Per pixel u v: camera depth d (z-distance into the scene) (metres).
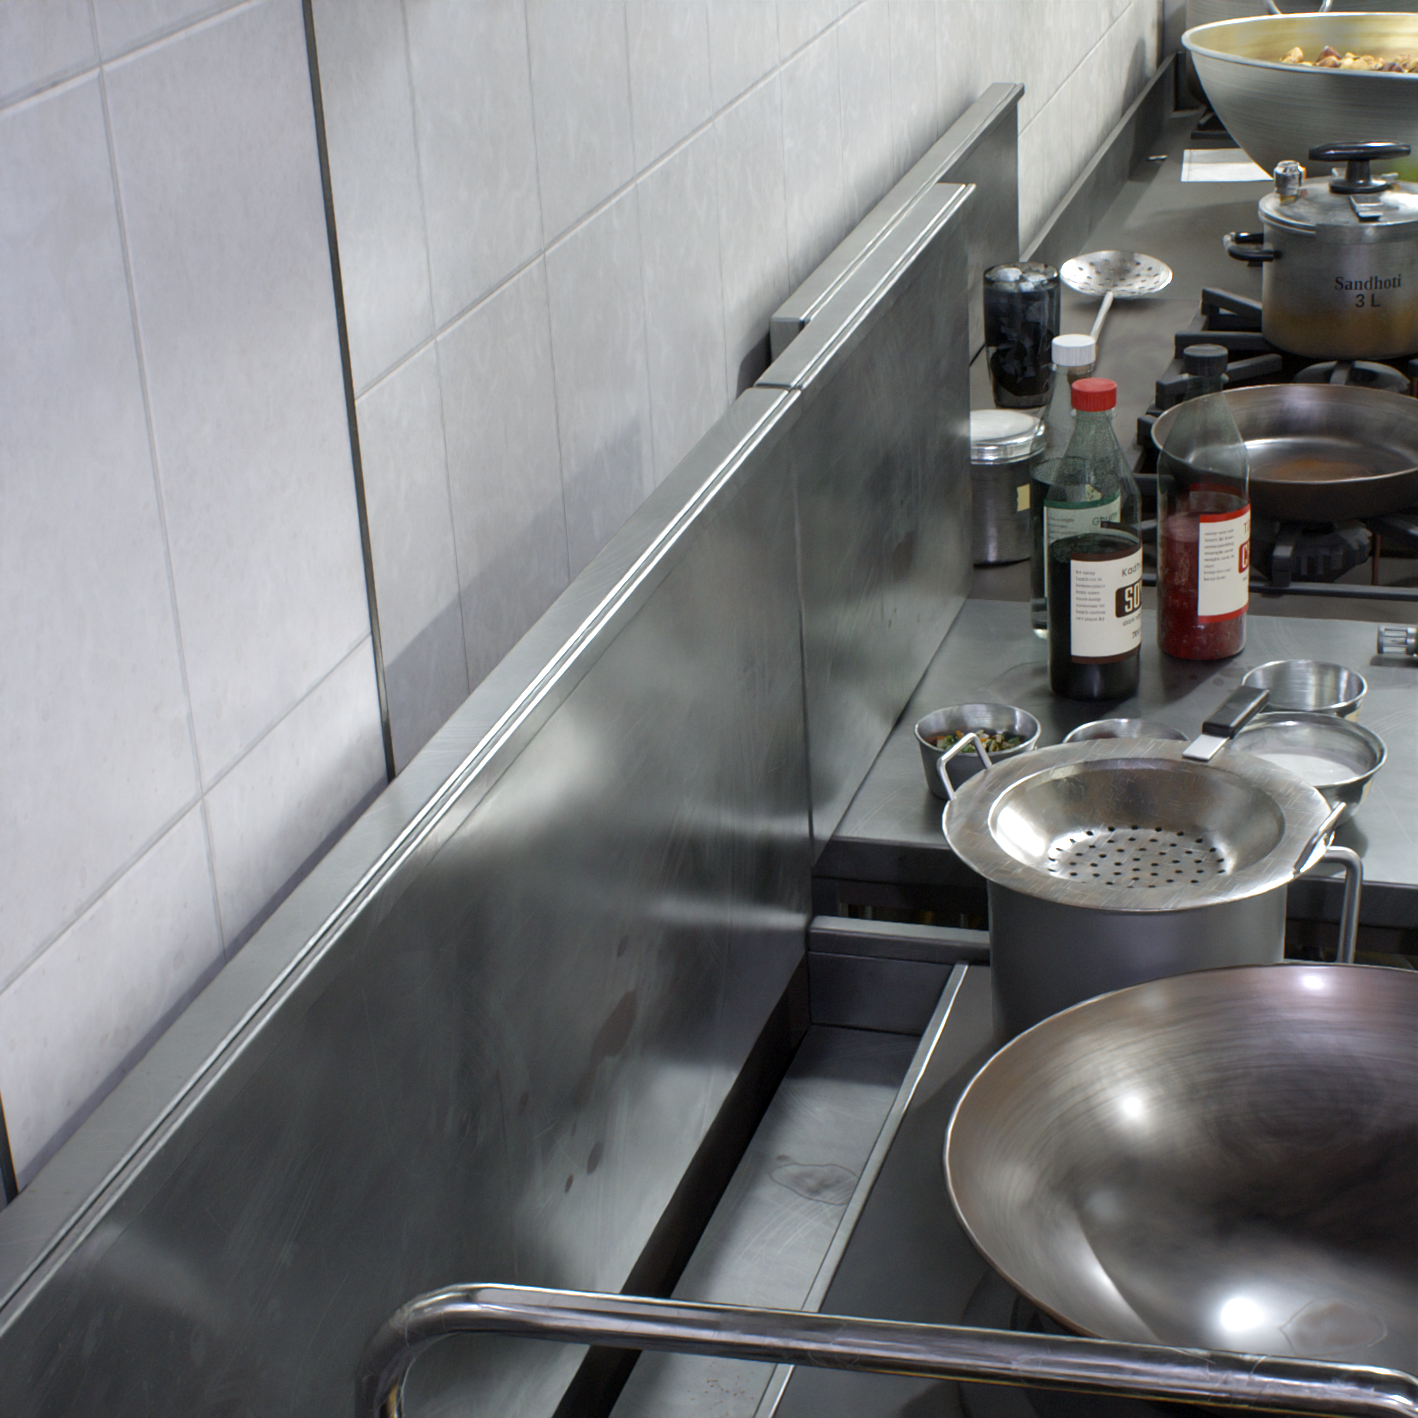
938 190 2.294
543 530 1.989
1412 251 2.863
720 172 2.329
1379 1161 1.602
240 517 1.200
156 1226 1.073
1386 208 2.864
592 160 2.033
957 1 3.122
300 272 1.239
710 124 2.294
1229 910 1.692
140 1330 1.066
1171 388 2.884
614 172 2.080
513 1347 1.464
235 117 1.170
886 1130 1.760
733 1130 1.901
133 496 1.110
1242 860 1.753
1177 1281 1.543
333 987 1.214
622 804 1.572
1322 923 1.977
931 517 2.272
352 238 1.651
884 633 2.144
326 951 1.186
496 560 1.907
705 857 1.733
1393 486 2.469
